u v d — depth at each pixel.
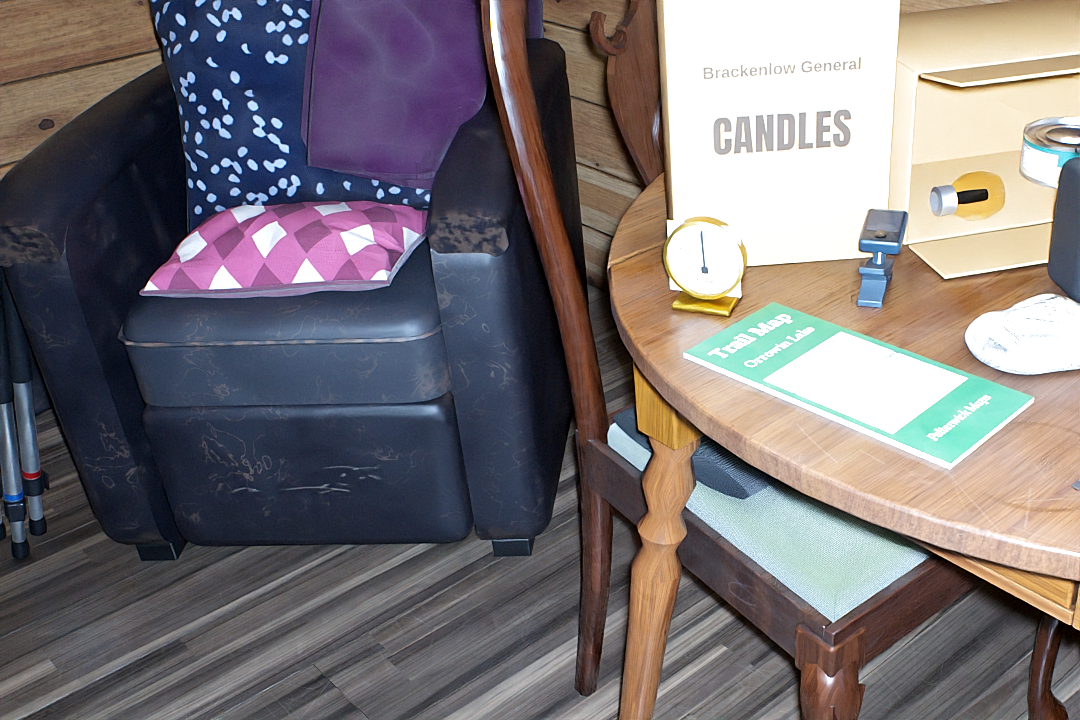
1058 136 1.158
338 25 1.698
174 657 1.741
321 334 1.670
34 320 1.647
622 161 2.438
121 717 1.646
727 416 0.839
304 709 1.647
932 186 1.160
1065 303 0.882
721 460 1.190
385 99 1.708
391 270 1.688
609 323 2.544
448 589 1.846
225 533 1.858
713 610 1.786
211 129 1.736
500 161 1.602
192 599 1.847
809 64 0.947
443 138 1.731
